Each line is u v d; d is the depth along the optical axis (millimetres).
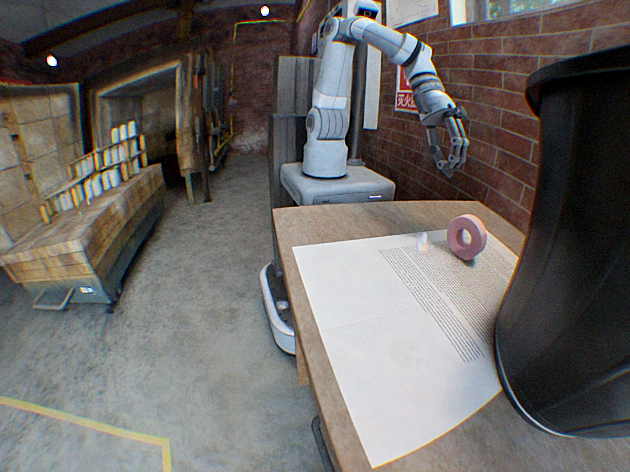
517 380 114
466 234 399
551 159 94
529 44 208
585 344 54
